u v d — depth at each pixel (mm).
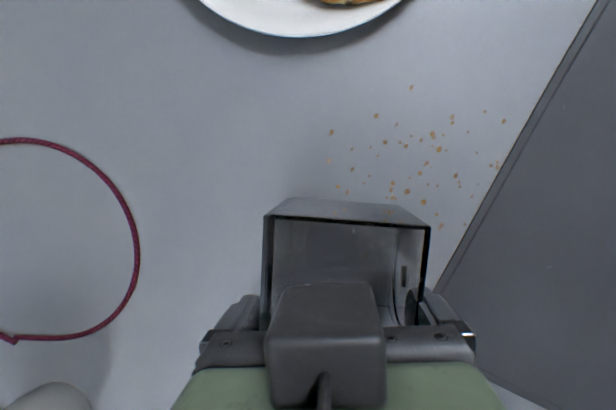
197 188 232
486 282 223
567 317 222
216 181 231
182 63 221
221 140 226
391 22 208
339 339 79
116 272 246
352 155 221
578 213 212
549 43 202
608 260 215
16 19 226
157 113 227
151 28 220
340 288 107
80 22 223
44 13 224
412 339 111
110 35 223
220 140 226
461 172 217
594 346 223
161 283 244
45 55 228
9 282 254
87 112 231
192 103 225
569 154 208
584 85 202
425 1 204
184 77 223
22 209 245
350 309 92
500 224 217
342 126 219
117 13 220
